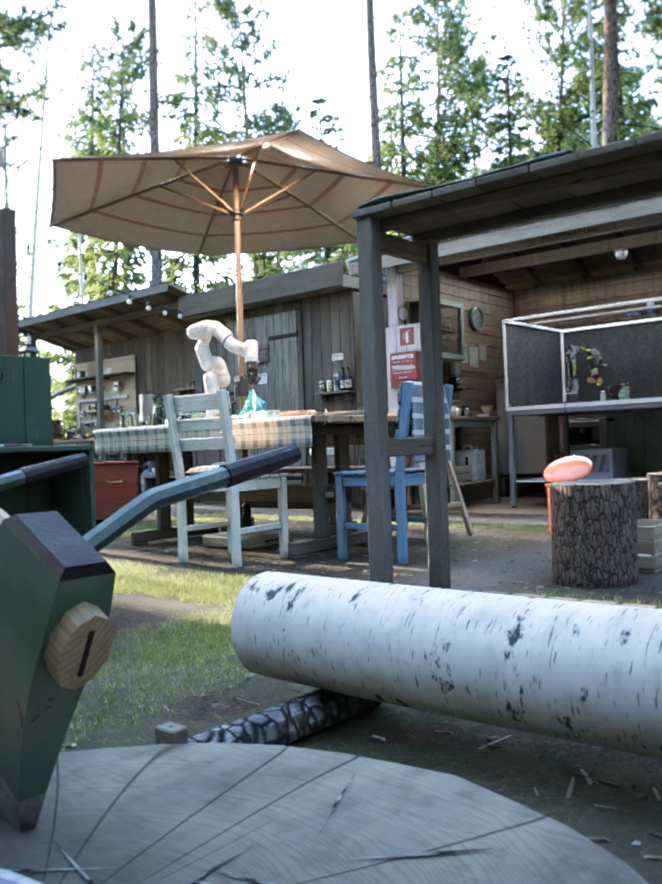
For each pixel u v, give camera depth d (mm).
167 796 381
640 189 1887
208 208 5481
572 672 1245
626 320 7796
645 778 1353
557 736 1312
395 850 322
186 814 361
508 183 1870
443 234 2241
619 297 8007
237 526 4016
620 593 2980
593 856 309
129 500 6828
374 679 1502
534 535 4903
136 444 4923
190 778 402
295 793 381
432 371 2315
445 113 25943
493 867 305
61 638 306
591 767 1414
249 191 5300
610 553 3095
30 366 2933
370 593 1573
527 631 1320
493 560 3948
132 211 5247
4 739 340
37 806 349
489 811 354
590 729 1243
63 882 304
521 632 1324
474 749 1525
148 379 10677
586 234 5972
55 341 11663
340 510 4155
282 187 5262
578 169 1782
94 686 2029
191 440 4196
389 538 2119
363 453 7712
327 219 5599
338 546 4168
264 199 5385
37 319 10694
